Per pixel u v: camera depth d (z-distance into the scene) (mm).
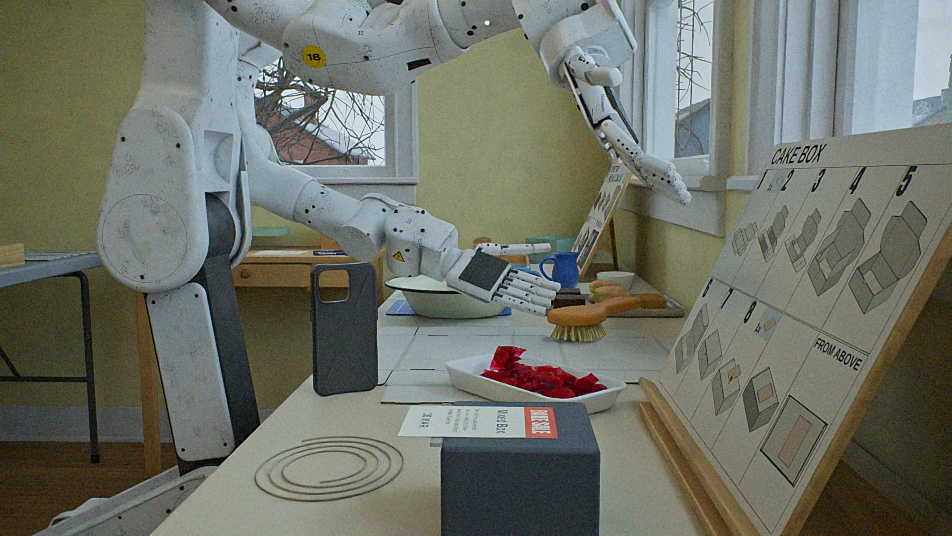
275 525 605
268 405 3055
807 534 560
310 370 3031
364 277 964
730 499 588
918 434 686
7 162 2992
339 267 949
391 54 960
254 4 972
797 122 1028
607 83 658
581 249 2136
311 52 970
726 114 1274
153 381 2679
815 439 523
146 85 1165
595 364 1108
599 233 1940
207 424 1221
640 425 845
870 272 552
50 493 2578
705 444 699
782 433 571
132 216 1137
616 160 2552
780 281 701
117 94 2942
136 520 1206
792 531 507
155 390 2694
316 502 648
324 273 2581
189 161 1123
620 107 773
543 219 2921
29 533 2288
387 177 2892
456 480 555
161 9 1149
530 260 2515
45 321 3058
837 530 566
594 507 553
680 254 1649
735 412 667
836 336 558
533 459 551
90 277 3029
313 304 942
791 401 579
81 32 2921
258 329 3021
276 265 2583
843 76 988
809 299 627
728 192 1286
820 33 1003
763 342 677
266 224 2972
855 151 670
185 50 1155
